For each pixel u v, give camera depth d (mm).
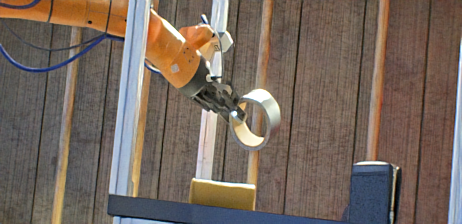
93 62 4041
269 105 2703
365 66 3912
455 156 2956
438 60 3882
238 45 3980
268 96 2723
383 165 2232
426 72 3884
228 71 3973
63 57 4058
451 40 3885
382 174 2228
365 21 3933
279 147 3916
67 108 3898
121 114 2224
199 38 2638
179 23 4018
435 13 3904
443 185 3827
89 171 3993
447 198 3820
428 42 3907
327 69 3928
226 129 3949
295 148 3908
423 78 3881
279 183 3900
